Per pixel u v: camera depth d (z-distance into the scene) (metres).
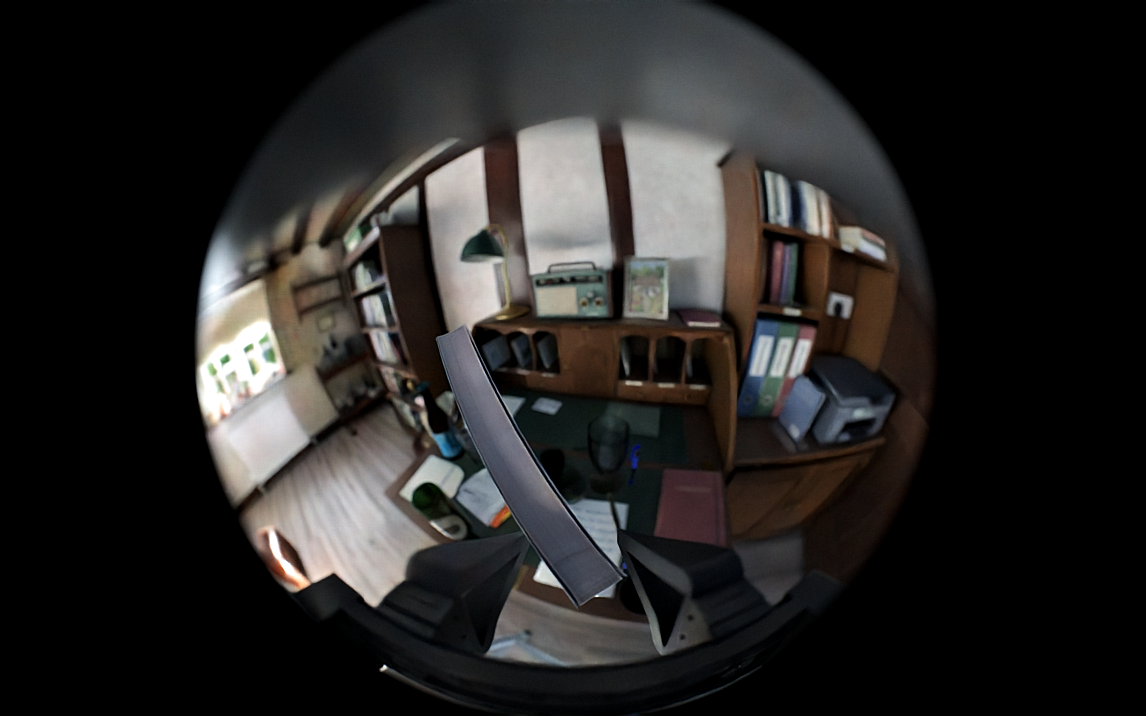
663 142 0.528
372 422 1.718
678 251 0.693
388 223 0.837
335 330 1.571
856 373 0.318
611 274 0.662
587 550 0.074
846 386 0.298
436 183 0.871
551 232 0.821
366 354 1.703
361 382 1.921
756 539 0.566
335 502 0.752
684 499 0.361
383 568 0.497
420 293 1.067
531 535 0.077
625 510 0.383
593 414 0.708
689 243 0.666
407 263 0.950
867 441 0.212
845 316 0.419
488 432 0.108
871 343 0.292
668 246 0.698
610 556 0.289
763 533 0.515
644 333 0.644
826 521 0.302
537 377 0.853
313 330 1.294
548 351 0.901
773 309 0.436
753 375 0.508
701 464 0.451
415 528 0.814
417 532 0.793
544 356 0.865
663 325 0.600
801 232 0.316
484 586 0.052
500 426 0.110
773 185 0.330
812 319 0.410
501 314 0.834
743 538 0.562
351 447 1.326
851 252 0.239
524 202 0.798
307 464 0.936
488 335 0.895
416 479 0.452
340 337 1.641
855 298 0.376
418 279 1.040
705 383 0.648
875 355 0.267
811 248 0.366
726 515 0.303
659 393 0.703
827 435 0.315
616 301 0.848
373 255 1.215
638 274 0.666
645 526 0.338
